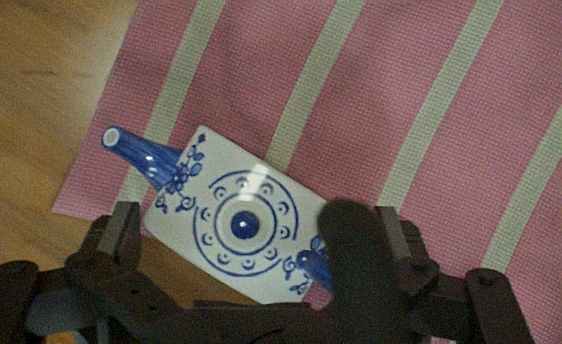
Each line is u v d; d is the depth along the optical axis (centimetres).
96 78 27.9
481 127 28.1
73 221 28.0
